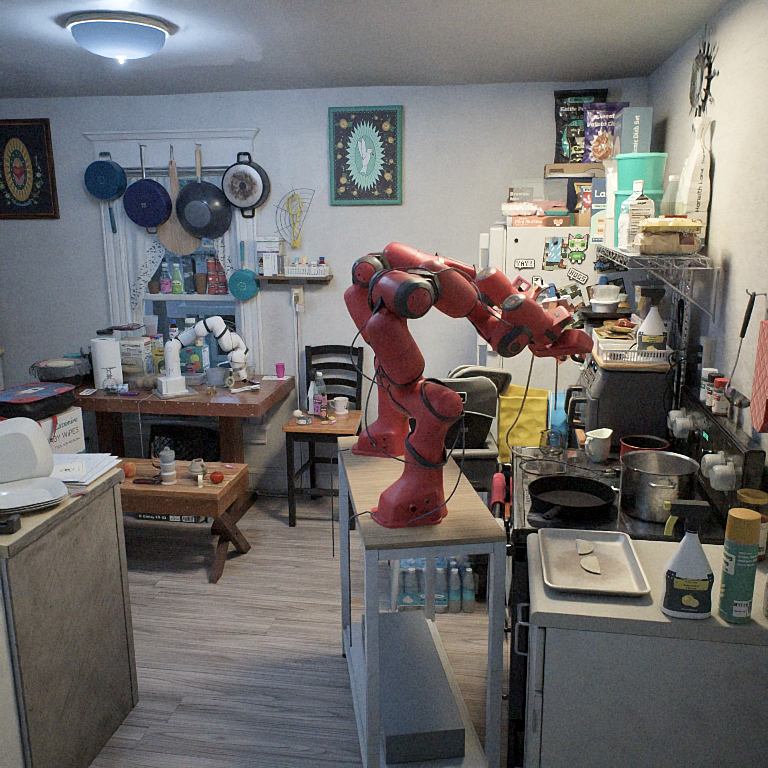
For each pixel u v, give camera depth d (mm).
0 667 2055
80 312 4811
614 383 2695
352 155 4272
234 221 4619
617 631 1653
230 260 4607
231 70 3628
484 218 4263
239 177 4335
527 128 4118
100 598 2516
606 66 3630
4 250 4802
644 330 2661
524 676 2269
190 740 2597
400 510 2067
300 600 3516
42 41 2958
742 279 2271
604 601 1714
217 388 4282
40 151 4597
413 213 4323
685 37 3032
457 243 4319
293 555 3973
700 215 2651
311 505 4643
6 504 2258
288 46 3051
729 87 2475
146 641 3193
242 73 3723
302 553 3995
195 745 2572
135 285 4698
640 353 2654
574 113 3974
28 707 2149
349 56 3307
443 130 4193
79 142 4559
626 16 2706
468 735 2390
